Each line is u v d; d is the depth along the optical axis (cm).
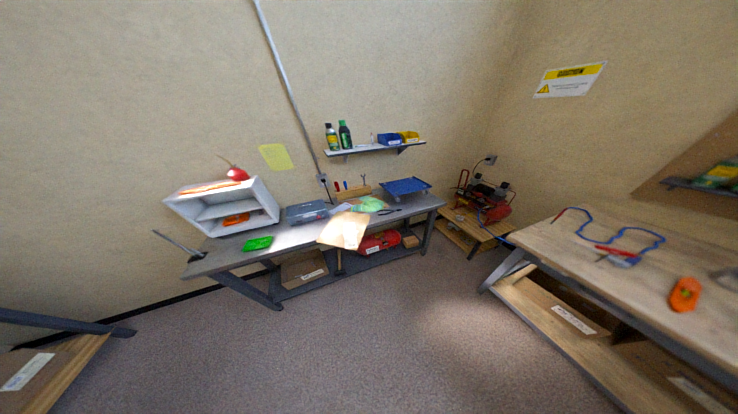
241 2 58.6
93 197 75.6
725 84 60.3
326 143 100.0
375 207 107.1
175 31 57.2
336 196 114.8
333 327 112.7
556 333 88.7
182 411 83.6
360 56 80.5
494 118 134.3
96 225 82.4
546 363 92.8
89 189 73.4
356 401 83.9
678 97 68.4
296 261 139.0
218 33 60.8
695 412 65.0
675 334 46.4
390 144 100.5
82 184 71.6
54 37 50.1
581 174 101.3
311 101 84.2
